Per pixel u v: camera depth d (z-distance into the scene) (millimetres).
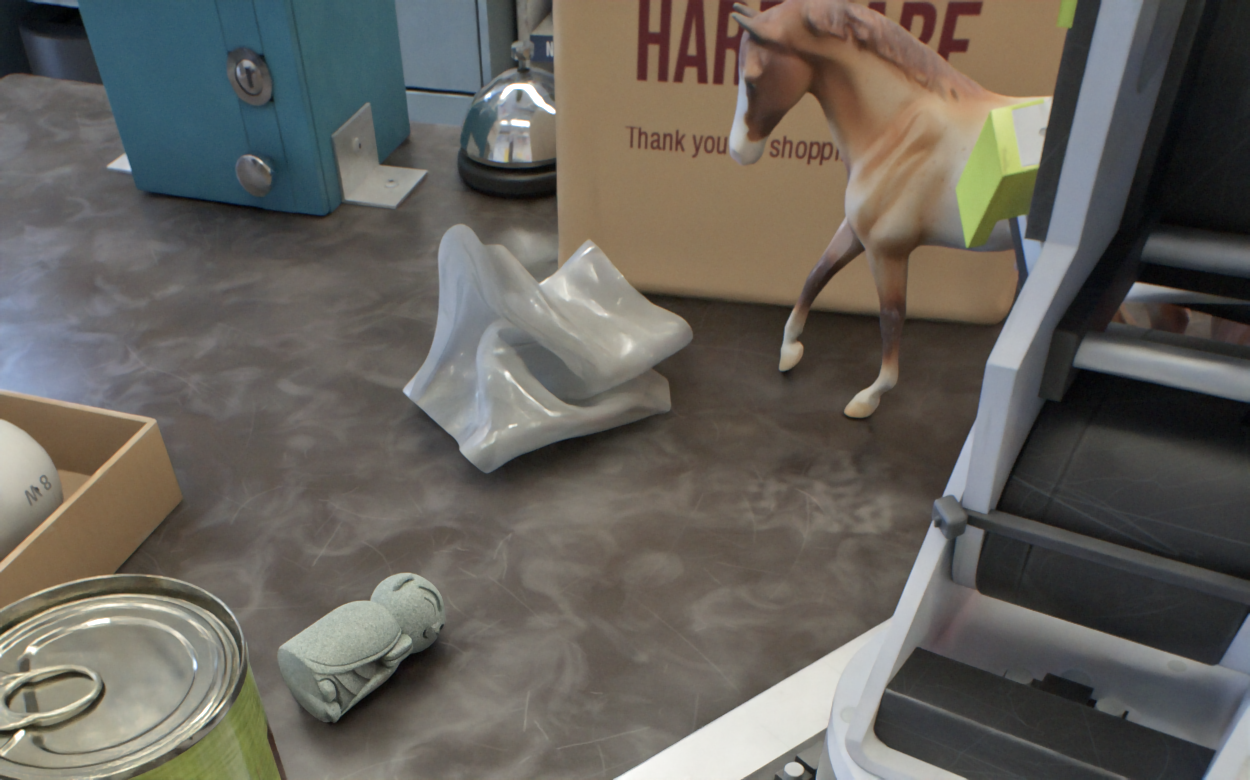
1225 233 212
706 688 424
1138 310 574
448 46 2022
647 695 424
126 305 646
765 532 483
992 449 215
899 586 455
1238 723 221
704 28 529
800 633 441
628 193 589
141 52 675
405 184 725
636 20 536
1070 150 181
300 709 430
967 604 290
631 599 460
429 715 423
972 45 501
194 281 661
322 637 405
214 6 641
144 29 665
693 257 600
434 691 432
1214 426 215
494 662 440
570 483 515
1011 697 249
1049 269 195
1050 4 484
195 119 691
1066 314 206
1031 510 230
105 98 844
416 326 616
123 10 662
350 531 501
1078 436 224
